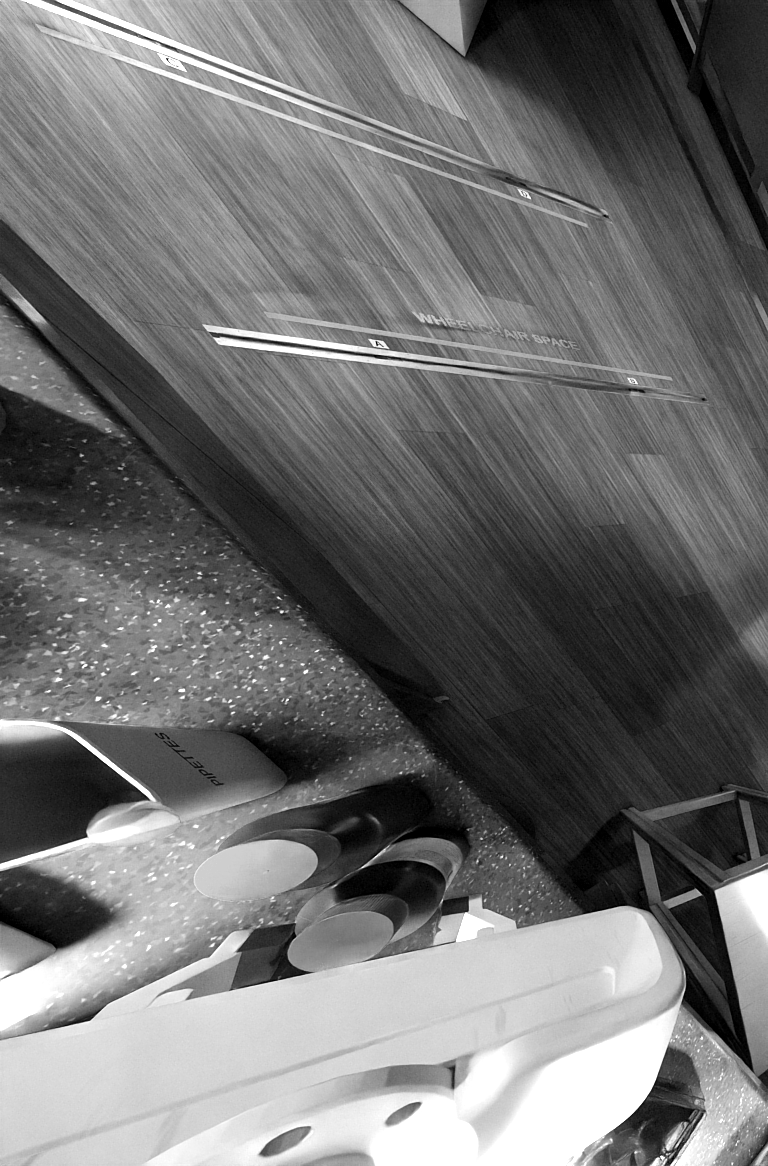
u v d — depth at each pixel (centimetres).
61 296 42.9
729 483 144.3
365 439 87.4
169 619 18.2
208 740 16.4
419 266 95.8
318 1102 7.3
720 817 130.5
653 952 14.3
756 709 142.7
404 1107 8.5
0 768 13.6
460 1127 9.1
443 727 91.0
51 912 15.9
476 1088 8.8
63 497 16.9
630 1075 11.1
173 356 72.9
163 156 74.3
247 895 12.0
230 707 19.0
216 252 77.1
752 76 135.5
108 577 17.3
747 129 144.8
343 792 20.9
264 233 81.1
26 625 16.1
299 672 20.4
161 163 74.1
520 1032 10.5
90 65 70.3
